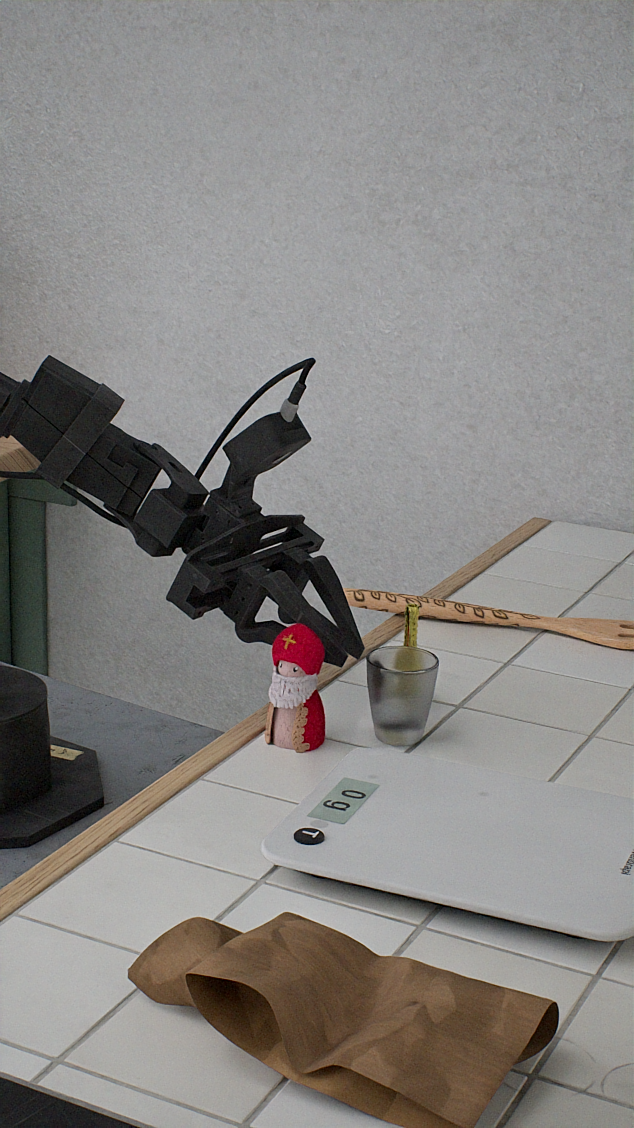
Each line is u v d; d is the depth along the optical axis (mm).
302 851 961
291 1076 771
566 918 899
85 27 1796
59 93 1832
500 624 1379
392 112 1665
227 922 919
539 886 932
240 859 988
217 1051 804
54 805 1276
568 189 1605
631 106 1558
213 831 1020
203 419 1858
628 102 1558
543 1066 802
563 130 1593
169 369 1861
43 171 1868
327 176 1715
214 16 1725
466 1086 751
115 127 1812
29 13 1823
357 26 1658
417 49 1637
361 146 1689
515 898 918
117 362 1889
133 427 1903
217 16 1723
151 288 1844
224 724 1954
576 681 1274
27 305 1925
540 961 893
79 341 1905
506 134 1619
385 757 1088
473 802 1029
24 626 2036
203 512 1192
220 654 1930
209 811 1046
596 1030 832
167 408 1875
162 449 1237
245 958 812
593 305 1624
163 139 1789
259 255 1773
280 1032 774
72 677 2038
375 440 1768
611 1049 817
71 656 2030
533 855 966
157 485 1909
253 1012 804
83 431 1203
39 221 1887
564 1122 761
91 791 1301
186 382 1855
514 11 1584
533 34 1582
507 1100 775
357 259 1724
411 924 925
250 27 1710
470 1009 791
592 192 1596
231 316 1808
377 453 1771
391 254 1705
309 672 1125
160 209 1813
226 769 1105
